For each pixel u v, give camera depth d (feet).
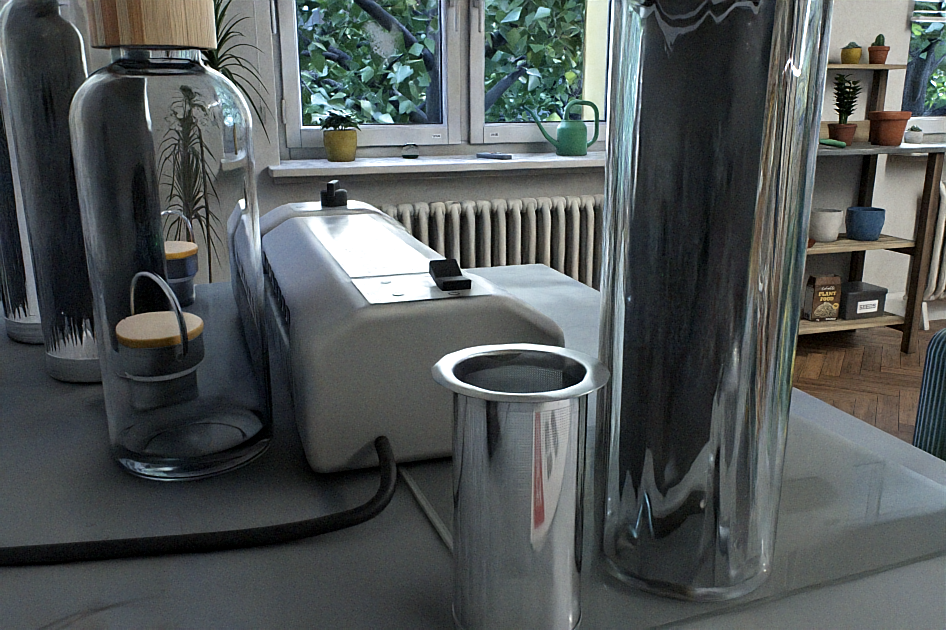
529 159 10.072
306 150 10.240
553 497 0.777
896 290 12.727
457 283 1.239
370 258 1.537
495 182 10.278
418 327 1.177
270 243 1.921
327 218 2.033
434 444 1.233
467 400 0.769
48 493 1.184
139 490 1.192
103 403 1.528
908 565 0.995
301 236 1.808
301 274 1.524
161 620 0.897
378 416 1.193
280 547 1.040
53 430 1.406
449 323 1.190
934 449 5.643
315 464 1.188
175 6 1.071
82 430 1.406
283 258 1.716
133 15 1.056
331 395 1.163
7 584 0.964
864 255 12.120
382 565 1.000
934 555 1.014
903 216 12.400
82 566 1.000
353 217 2.048
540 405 0.747
